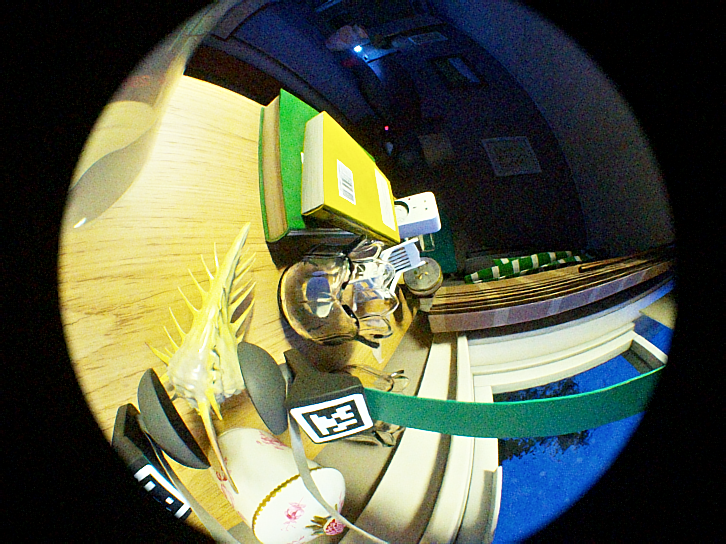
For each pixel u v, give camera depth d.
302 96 0.678
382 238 0.224
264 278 0.122
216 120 0.072
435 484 0.065
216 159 0.082
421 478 0.076
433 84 0.977
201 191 0.075
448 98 0.965
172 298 0.057
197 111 0.052
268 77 0.433
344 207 0.134
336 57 0.534
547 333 0.225
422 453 0.106
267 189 0.120
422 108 1.091
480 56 0.620
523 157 0.816
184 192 0.064
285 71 0.450
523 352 0.251
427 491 0.060
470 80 0.802
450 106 0.981
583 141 0.330
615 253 0.339
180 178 0.059
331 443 0.142
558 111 0.396
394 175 1.135
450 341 0.331
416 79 1.027
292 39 0.251
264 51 0.268
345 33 0.341
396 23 0.728
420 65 0.954
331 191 0.120
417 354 0.334
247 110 0.096
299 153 0.123
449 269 1.104
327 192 0.116
